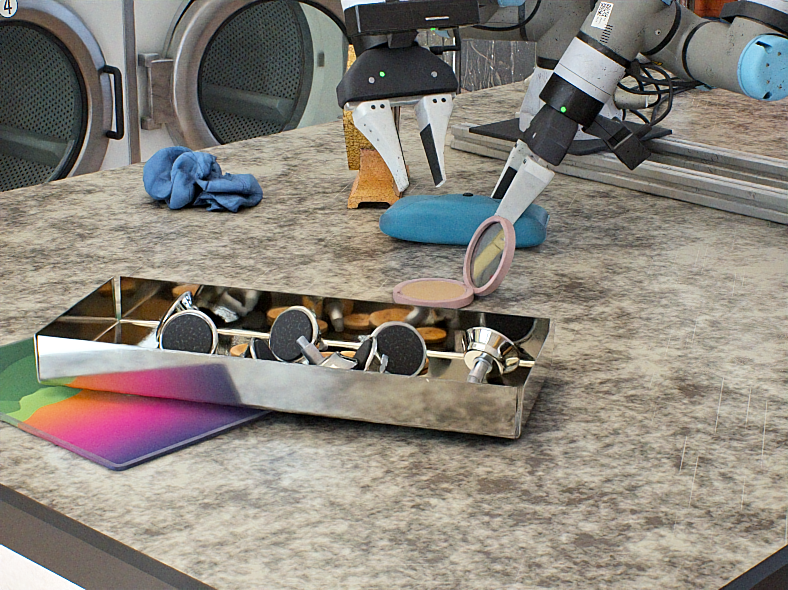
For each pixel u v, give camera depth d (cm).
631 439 120.4
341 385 120.3
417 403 119.3
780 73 155.9
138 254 165.2
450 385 118.2
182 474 114.1
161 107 436.2
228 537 104.9
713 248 168.1
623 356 137.3
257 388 122.0
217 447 118.7
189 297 134.6
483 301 151.2
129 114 434.1
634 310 148.9
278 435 120.8
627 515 108.2
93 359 124.6
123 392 124.9
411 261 163.3
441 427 119.4
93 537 105.8
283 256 164.7
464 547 103.7
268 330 138.0
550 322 145.6
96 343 124.2
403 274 159.1
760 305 150.4
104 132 423.2
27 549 111.2
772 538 105.1
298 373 120.8
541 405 126.7
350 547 103.6
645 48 164.7
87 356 124.7
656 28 162.8
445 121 155.1
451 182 194.2
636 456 117.5
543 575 100.2
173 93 435.8
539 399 127.9
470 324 133.5
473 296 151.0
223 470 114.8
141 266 161.2
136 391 124.6
